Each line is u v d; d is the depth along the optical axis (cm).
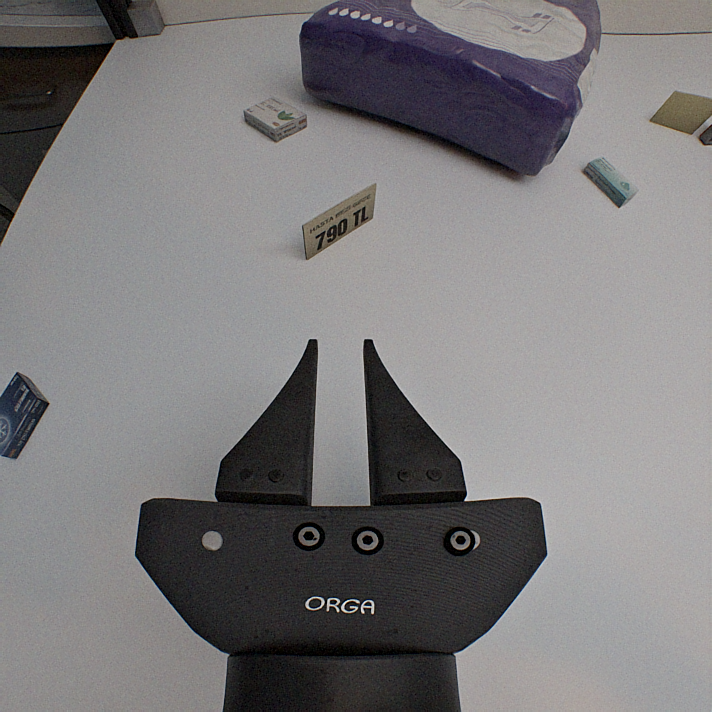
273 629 7.8
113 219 30.9
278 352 26.4
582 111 40.0
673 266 30.7
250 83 38.9
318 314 27.5
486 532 9.7
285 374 25.9
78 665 18.3
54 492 22.4
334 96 33.2
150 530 9.6
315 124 35.2
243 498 11.6
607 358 26.7
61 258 29.5
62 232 30.6
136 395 25.2
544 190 32.8
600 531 22.1
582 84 25.0
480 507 10.3
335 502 23.1
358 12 25.1
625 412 25.2
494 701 18.1
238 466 12.0
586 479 23.5
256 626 7.9
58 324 27.1
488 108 26.5
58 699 17.6
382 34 24.9
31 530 21.2
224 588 8.6
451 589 8.6
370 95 31.1
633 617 19.7
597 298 28.6
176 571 8.8
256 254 29.2
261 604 8.3
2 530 21.0
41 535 21.1
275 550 9.4
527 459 24.1
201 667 18.8
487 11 25.8
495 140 29.1
